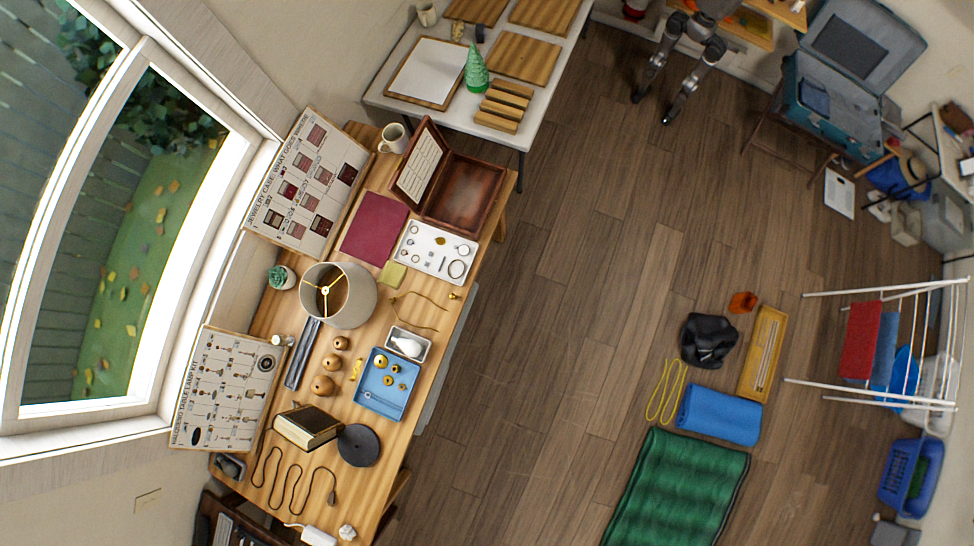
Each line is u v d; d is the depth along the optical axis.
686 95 1.837
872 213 2.015
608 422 1.787
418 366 1.112
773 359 1.825
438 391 1.702
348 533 0.985
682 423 1.702
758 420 1.686
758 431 1.653
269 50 0.822
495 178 1.249
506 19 1.405
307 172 1.075
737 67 2.129
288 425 0.908
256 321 1.158
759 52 1.933
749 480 1.698
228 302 1.010
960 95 1.240
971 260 1.670
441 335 1.153
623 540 1.597
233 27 0.676
